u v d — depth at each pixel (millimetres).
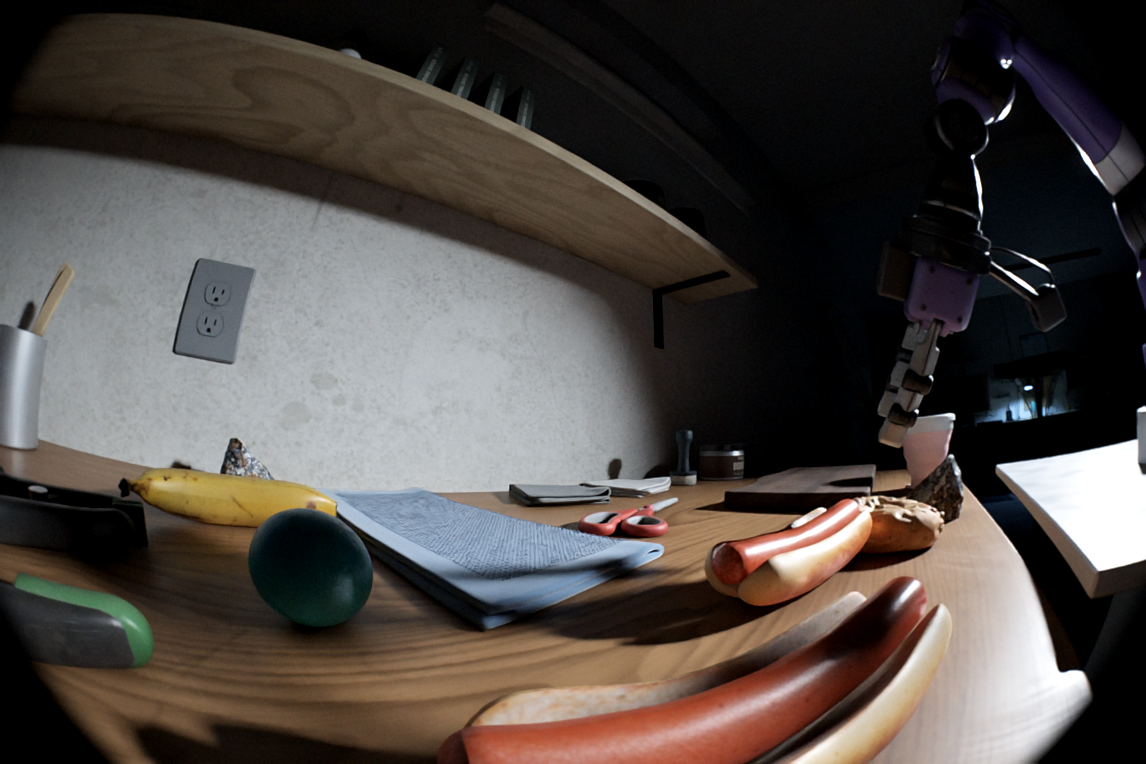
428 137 395
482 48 645
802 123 1667
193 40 148
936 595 97
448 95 345
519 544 238
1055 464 166
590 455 681
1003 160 1126
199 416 299
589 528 299
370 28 466
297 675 65
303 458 379
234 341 337
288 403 378
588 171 478
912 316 182
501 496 497
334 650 87
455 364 538
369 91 305
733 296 1189
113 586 52
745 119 1741
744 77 1438
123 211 225
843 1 804
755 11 1021
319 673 70
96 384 202
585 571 183
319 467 390
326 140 370
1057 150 744
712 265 730
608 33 1048
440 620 129
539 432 616
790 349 1542
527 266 650
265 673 59
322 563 97
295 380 388
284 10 341
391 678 80
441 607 142
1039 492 120
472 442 537
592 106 864
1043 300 112
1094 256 1432
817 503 337
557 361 663
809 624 73
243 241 352
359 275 458
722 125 1570
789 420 1424
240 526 182
